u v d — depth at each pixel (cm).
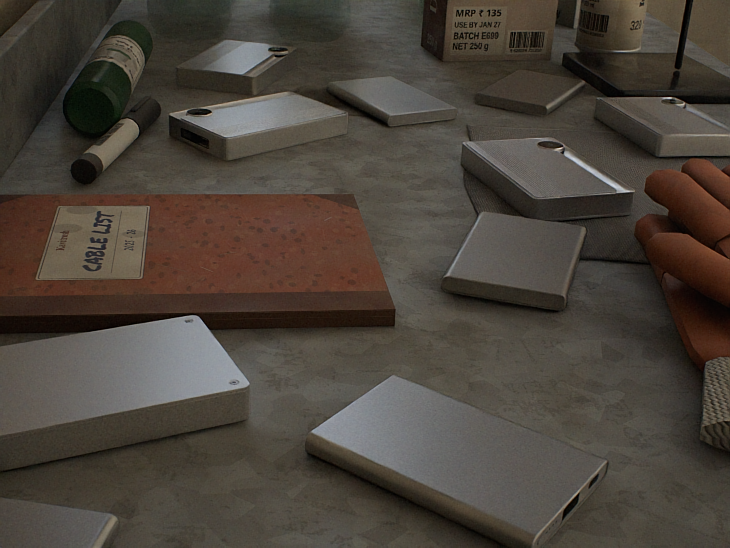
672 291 52.3
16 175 66.0
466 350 48.8
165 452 40.4
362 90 84.2
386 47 102.1
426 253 58.5
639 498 39.3
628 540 37.1
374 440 40.2
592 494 39.4
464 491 37.6
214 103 82.3
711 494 39.8
